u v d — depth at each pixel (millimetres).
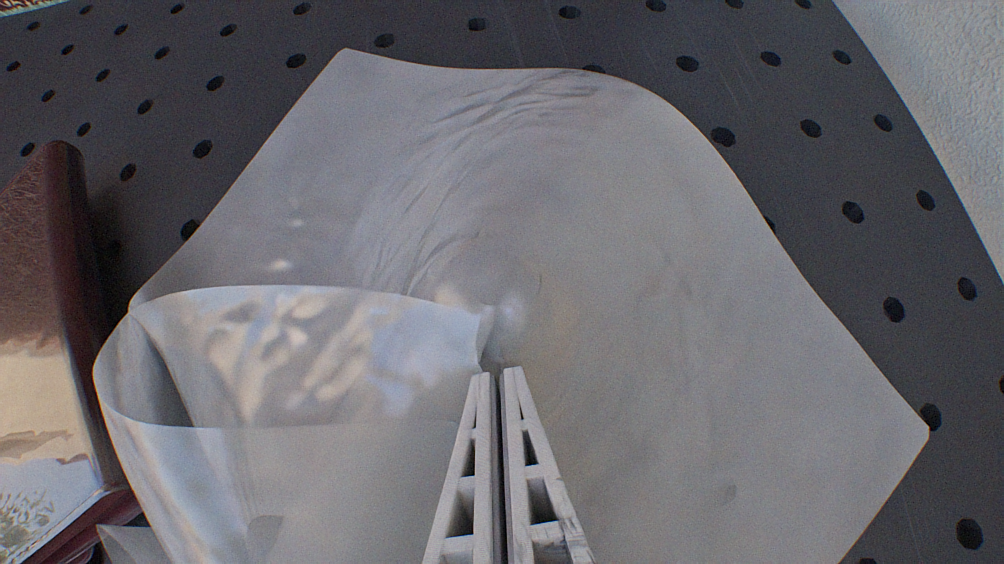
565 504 77
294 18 302
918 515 173
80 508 148
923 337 203
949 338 202
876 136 249
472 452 98
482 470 89
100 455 154
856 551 170
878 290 214
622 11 289
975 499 173
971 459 179
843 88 263
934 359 199
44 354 173
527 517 76
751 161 243
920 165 241
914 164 241
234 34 301
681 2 293
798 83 264
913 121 254
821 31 283
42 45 326
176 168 258
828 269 219
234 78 283
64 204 203
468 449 96
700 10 289
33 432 164
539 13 290
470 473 94
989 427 184
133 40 313
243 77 283
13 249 199
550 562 75
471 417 104
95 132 277
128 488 153
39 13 346
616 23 285
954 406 189
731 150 246
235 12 312
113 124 278
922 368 197
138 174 259
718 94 261
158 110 279
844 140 248
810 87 263
